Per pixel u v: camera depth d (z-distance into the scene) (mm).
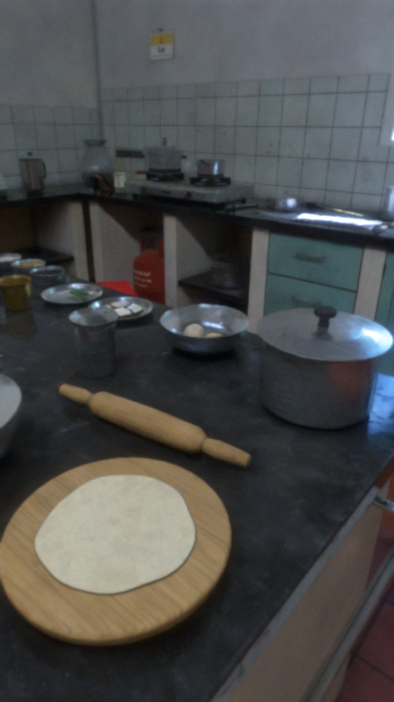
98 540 461
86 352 802
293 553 490
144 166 3281
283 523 527
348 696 1107
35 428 688
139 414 656
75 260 3080
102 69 3262
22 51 2874
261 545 499
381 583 611
